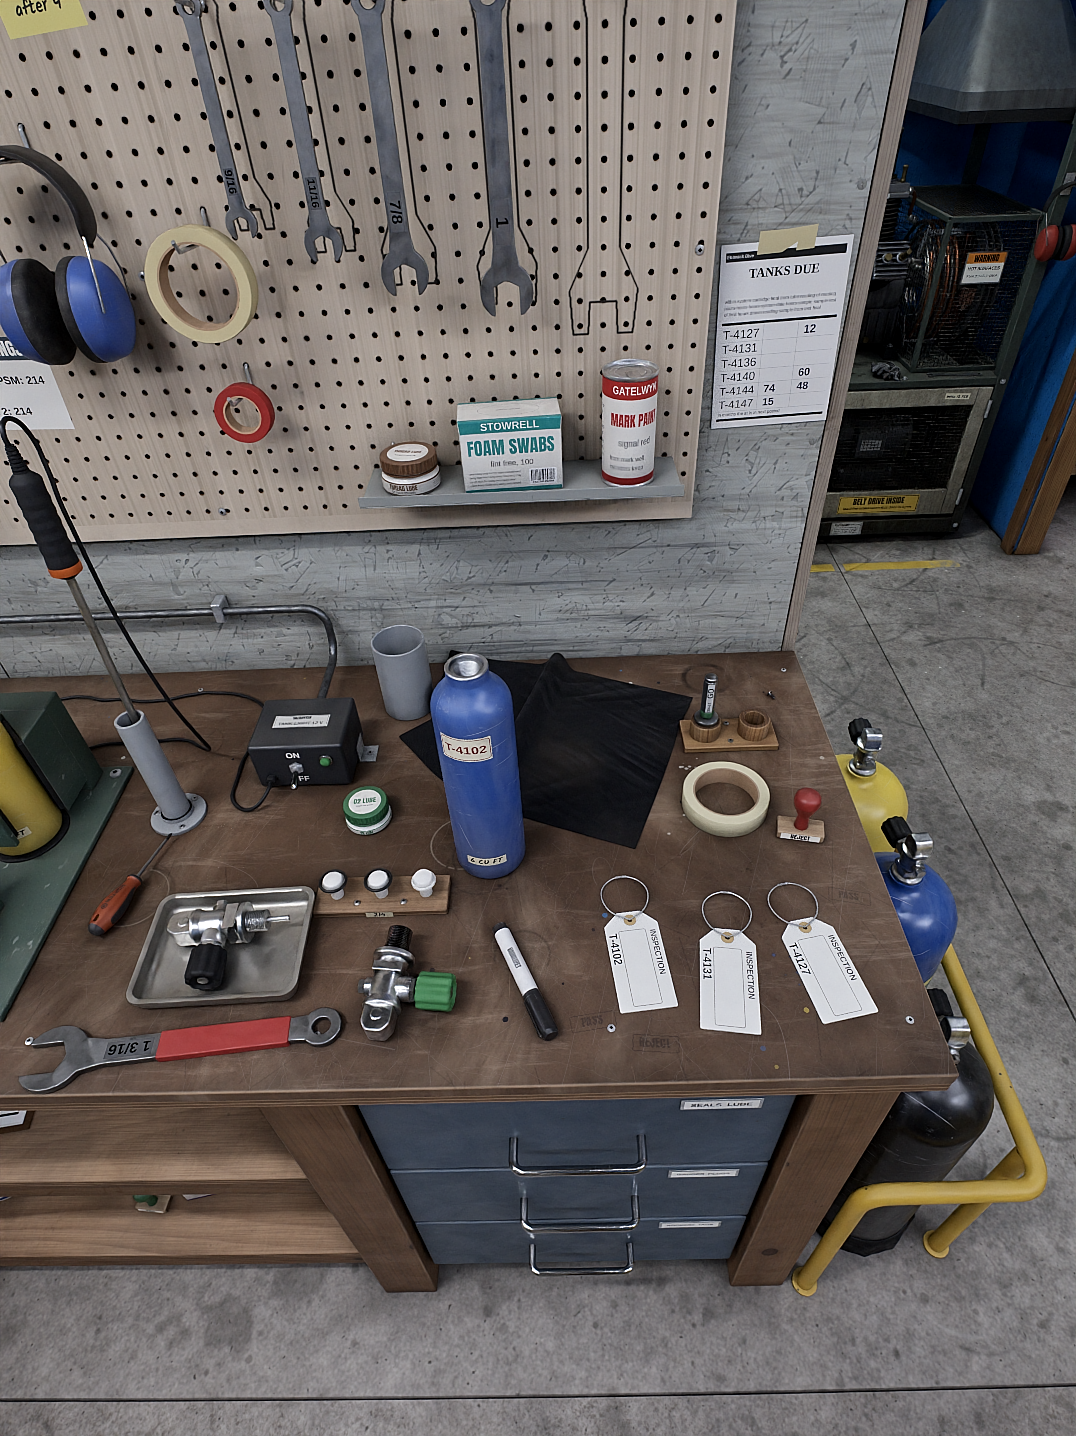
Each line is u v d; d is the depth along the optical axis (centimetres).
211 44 71.9
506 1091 74.4
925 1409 121.5
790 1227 112.5
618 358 90.2
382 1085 74.4
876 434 301.3
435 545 109.0
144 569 111.2
